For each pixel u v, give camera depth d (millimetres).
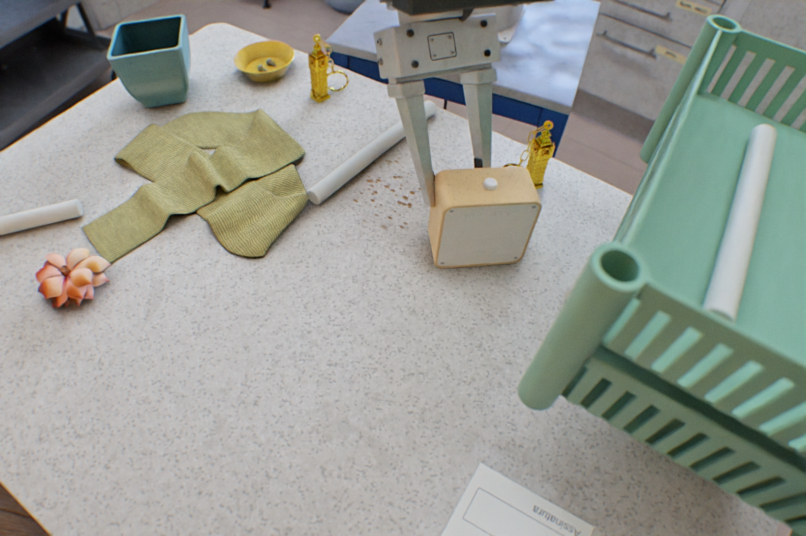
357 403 422
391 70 414
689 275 305
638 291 229
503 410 423
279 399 421
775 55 375
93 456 385
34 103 1639
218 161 567
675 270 307
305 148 598
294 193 551
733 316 270
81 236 511
